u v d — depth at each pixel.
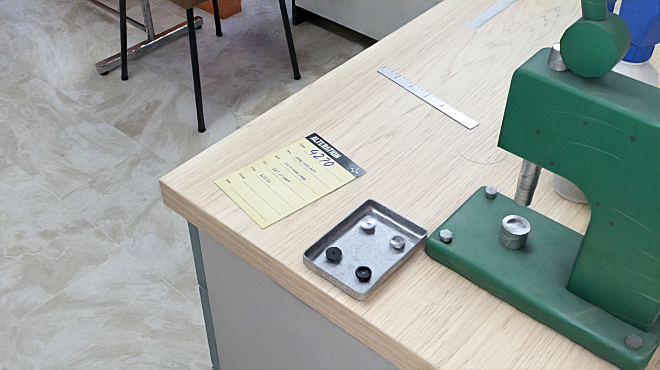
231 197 0.683
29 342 1.631
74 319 1.682
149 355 1.608
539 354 0.552
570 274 0.564
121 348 1.621
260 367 0.803
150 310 1.705
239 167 0.719
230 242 0.669
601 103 0.467
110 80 2.459
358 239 0.642
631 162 0.473
